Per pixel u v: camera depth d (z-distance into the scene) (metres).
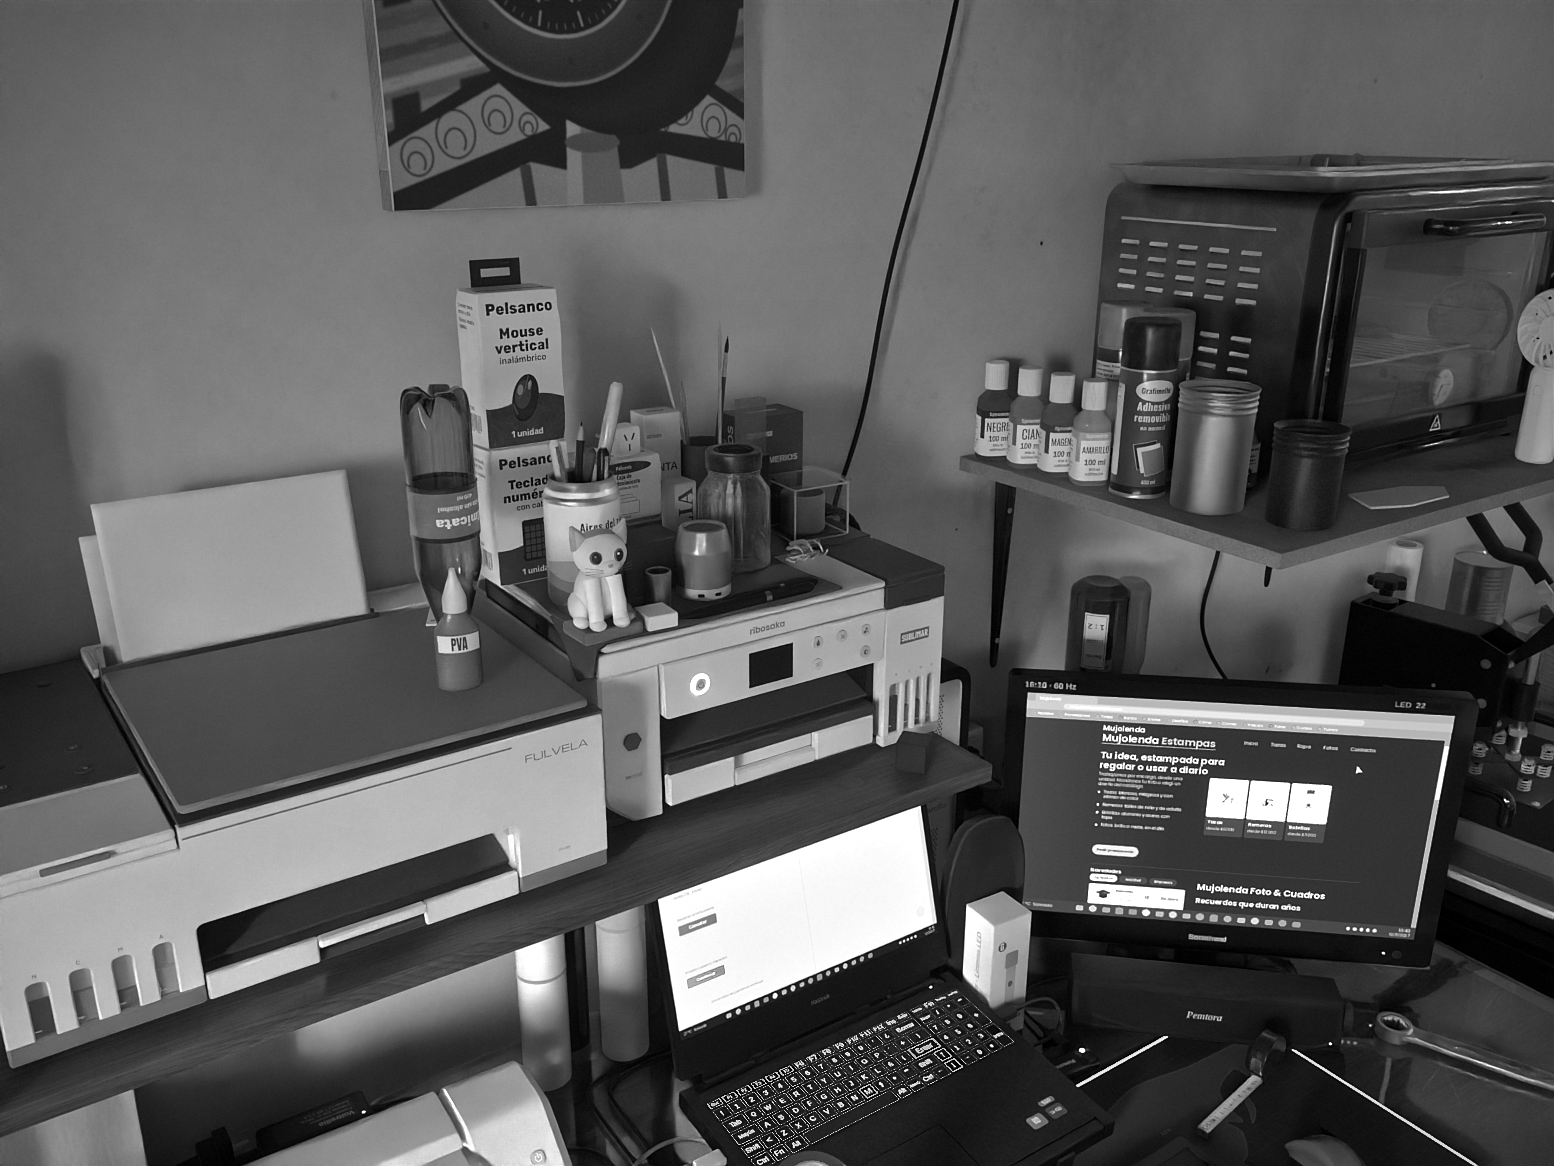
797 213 1.493
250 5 1.131
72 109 1.080
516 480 1.201
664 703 1.146
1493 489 1.584
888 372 1.631
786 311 1.522
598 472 1.130
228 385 1.204
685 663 1.146
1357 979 1.660
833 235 1.529
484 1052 1.575
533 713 1.027
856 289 1.569
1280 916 1.628
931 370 1.669
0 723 1.039
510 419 1.186
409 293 1.273
